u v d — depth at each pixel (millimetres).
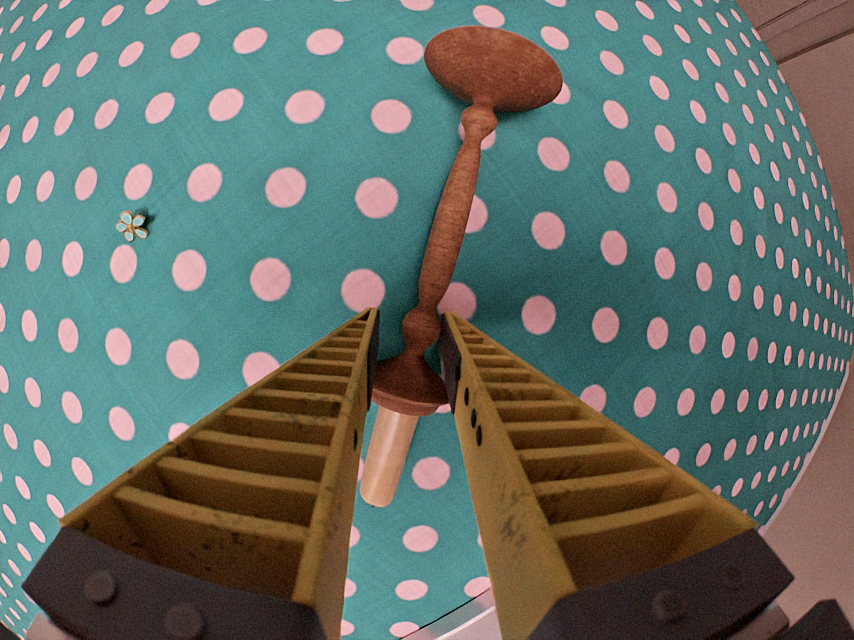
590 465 57
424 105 150
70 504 130
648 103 171
